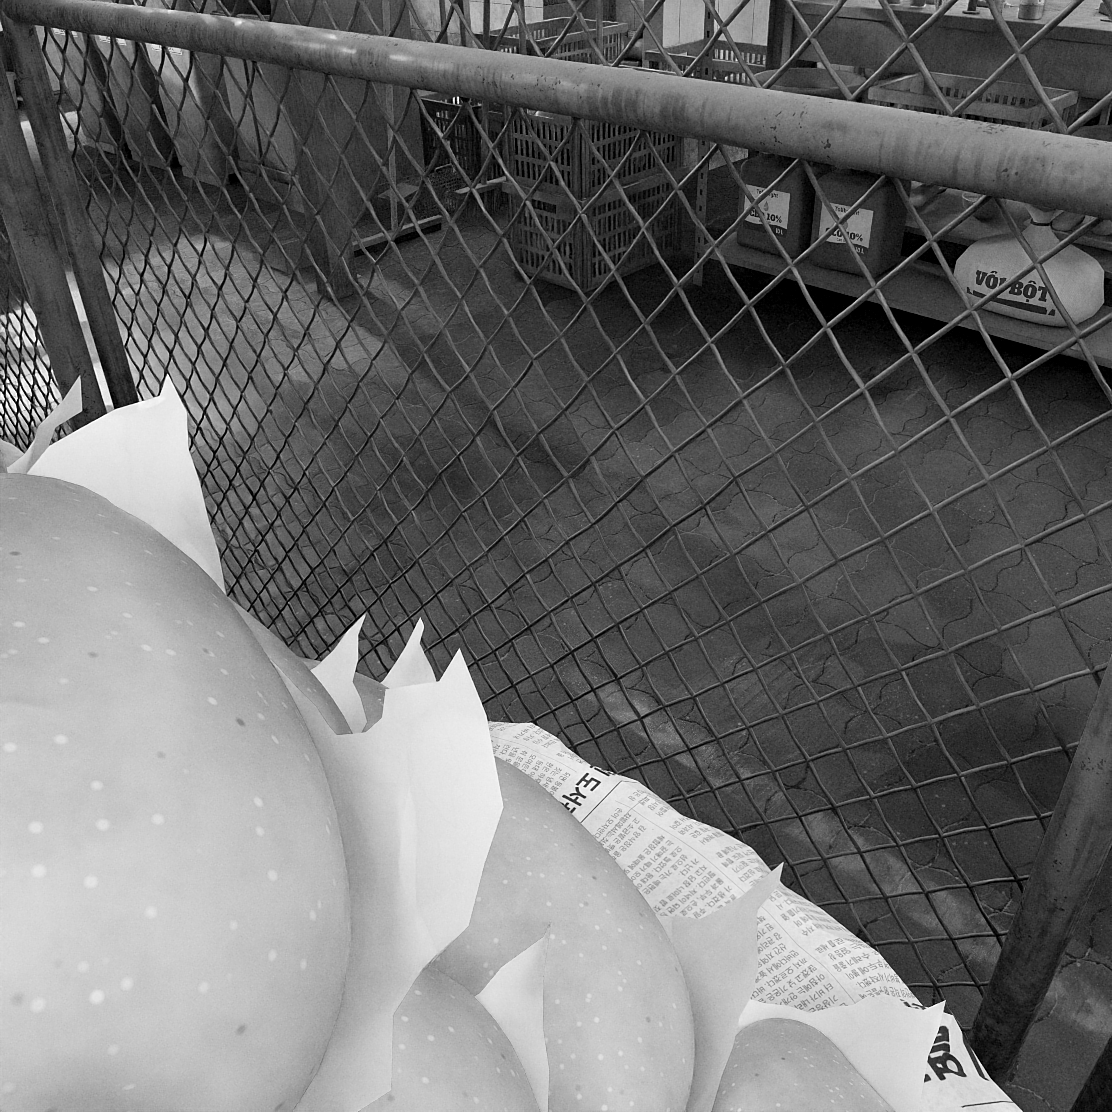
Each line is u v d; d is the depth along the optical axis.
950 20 2.815
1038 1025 1.263
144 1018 0.112
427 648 1.350
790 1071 0.335
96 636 0.139
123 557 0.164
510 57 0.765
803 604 1.969
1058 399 2.632
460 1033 0.189
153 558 0.170
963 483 2.310
